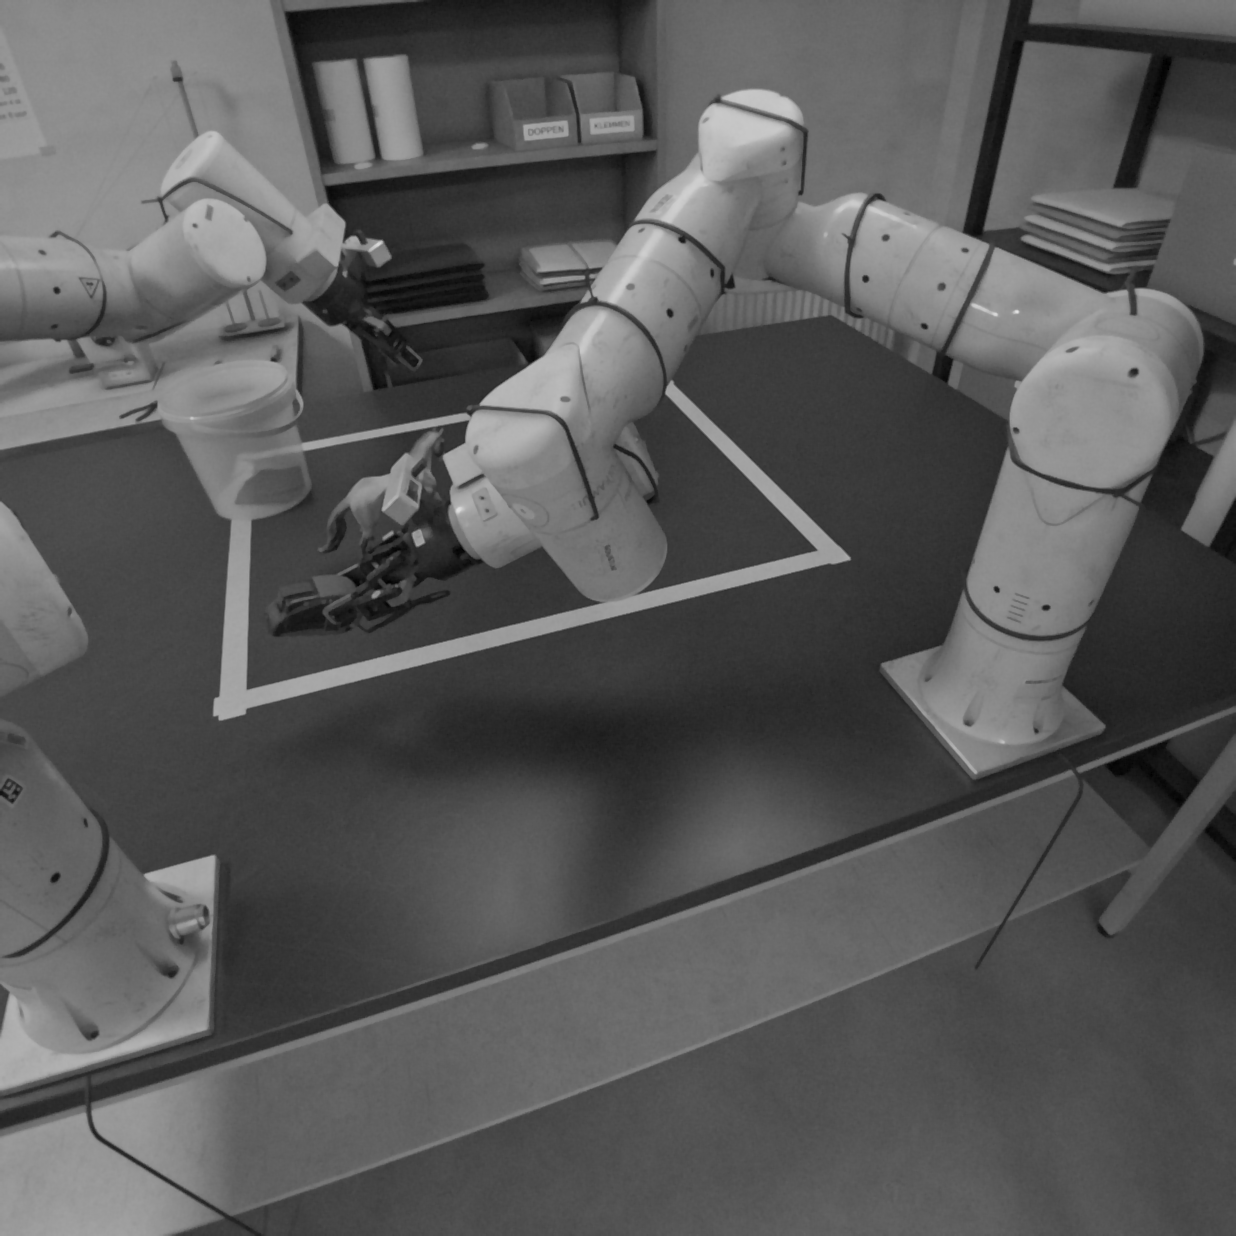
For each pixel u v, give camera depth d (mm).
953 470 1283
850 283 739
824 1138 1195
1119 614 990
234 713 911
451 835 772
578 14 1804
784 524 1175
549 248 2014
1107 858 1301
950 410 1454
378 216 1948
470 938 688
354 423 1501
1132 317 613
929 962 1407
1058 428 608
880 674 923
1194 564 1065
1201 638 949
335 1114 1044
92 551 1193
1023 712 798
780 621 1004
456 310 1887
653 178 1862
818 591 1049
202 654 995
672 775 820
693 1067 1287
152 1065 607
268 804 808
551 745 858
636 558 686
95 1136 561
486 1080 1075
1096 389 575
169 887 707
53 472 1406
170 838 778
